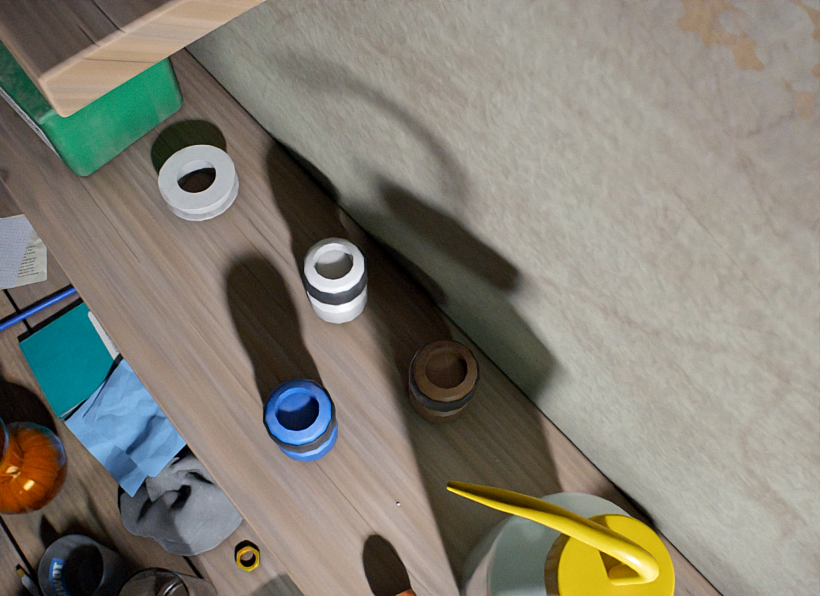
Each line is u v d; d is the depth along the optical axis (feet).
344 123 1.243
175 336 1.391
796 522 0.870
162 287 1.439
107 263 1.458
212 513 2.420
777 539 0.936
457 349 1.227
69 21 0.678
